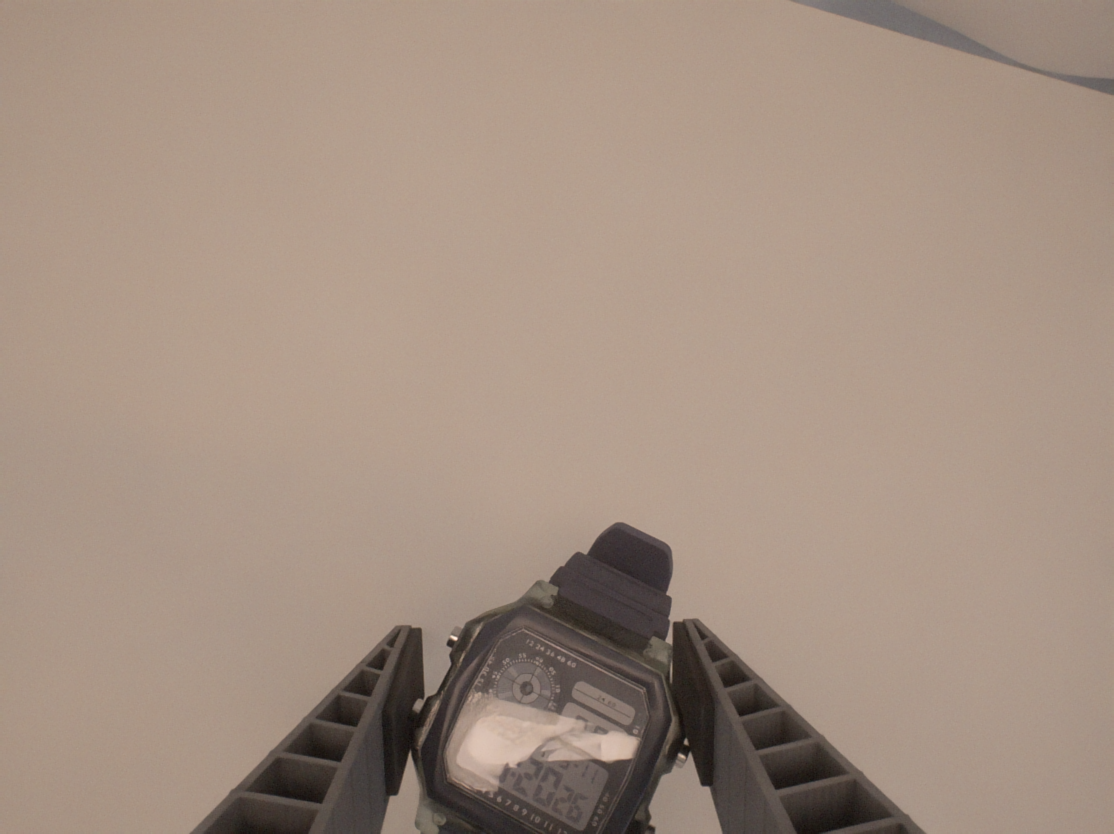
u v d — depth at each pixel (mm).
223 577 219
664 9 282
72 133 249
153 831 202
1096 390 259
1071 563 243
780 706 129
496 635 145
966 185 275
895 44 288
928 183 273
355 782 116
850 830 98
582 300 250
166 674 212
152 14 263
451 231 253
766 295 257
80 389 229
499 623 146
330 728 124
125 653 212
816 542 237
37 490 221
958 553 240
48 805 201
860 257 263
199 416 230
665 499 236
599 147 265
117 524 220
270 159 253
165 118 254
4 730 205
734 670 146
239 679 213
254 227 247
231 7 267
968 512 244
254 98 258
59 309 235
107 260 240
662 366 247
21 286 235
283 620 218
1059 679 233
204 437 229
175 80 258
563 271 252
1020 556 242
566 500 233
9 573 215
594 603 153
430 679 217
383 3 272
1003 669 232
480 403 239
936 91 284
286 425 232
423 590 223
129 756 206
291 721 211
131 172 248
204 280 241
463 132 262
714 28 282
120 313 236
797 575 234
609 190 261
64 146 248
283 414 233
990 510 245
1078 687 233
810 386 250
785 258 261
